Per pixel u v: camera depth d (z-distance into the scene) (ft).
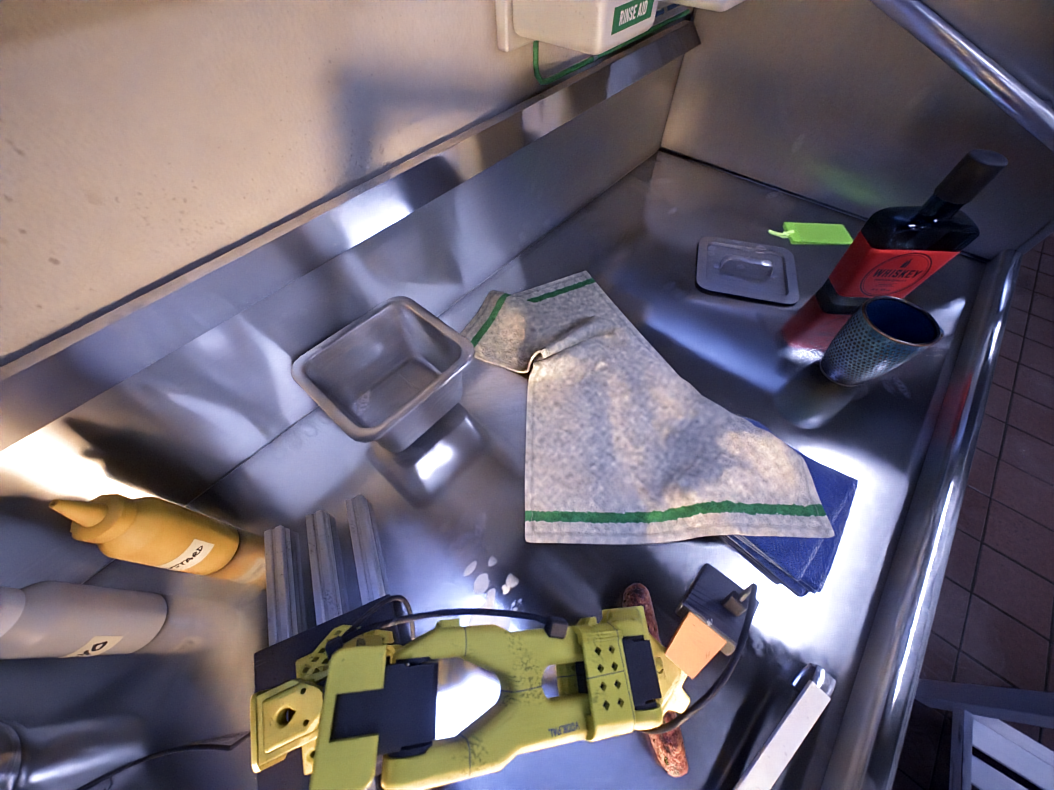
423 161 1.573
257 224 1.311
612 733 0.664
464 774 0.567
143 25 0.904
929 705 3.428
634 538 1.487
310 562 1.410
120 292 1.134
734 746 1.165
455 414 1.820
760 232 2.549
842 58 2.204
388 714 0.565
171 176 1.082
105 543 1.114
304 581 1.434
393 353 1.806
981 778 2.907
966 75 1.877
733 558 1.454
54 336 1.078
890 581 1.386
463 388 1.901
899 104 2.175
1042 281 6.465
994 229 2.245
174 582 1.439
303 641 1.257
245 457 1.696
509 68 1.742
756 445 1.551
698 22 2.513
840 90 2.290
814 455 1.677
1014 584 3.996
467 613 0.735
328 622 1.286
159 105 0.992
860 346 1.672
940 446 1.623
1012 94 1.822
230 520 1.563
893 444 1.699
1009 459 4.746
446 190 1.622
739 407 1.816
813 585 1.354
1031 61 1.820
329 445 1.741
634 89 2.437
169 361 1.257
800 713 1.137
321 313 1.592
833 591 1.388
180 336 1.171
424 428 1.638
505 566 1.451
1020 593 3.950
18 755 1.170
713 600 0.916
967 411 1.658
